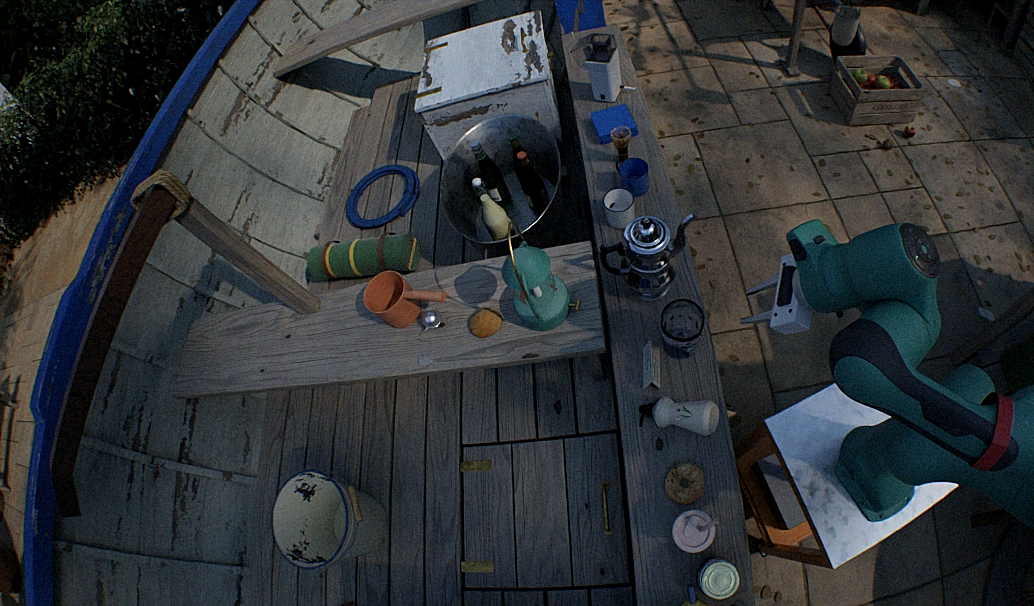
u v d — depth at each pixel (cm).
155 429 116.3
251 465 140.7
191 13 421.6
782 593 136.5
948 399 36.1
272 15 183.1
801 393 168.0
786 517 123.4
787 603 134.2
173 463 117.2
